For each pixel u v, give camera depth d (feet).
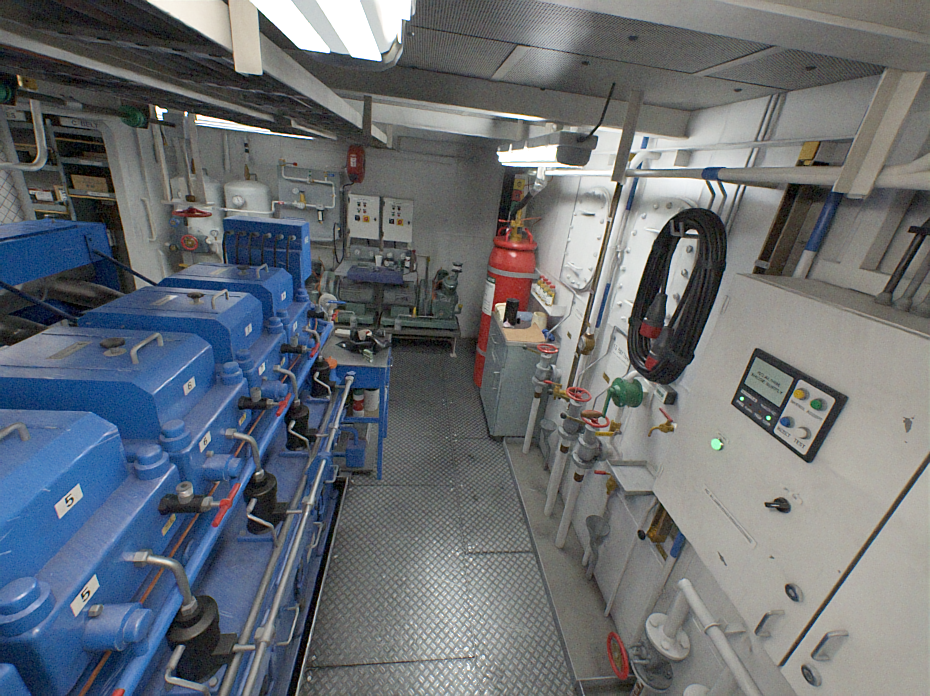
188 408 3.395
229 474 3.311
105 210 12.120
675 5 1.535
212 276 5.213
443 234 14.190
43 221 5.291
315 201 12.411
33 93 4.353
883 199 2.732
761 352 2.751
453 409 11.078
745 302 2.953
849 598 2.159
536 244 10.515
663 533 4.931
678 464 3.562
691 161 5.025
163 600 2.994
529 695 5.157
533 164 6.055
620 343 6.450
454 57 3.915
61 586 2.021
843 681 2.162
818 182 2.422
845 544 2.194
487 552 7.031
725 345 3.115
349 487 8.055
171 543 3.053
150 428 3.019
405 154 13.020
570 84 4.436
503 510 7.949
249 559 3.799
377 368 7.302
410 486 8.262
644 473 5.287
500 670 5.381
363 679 5.118
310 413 6.019
